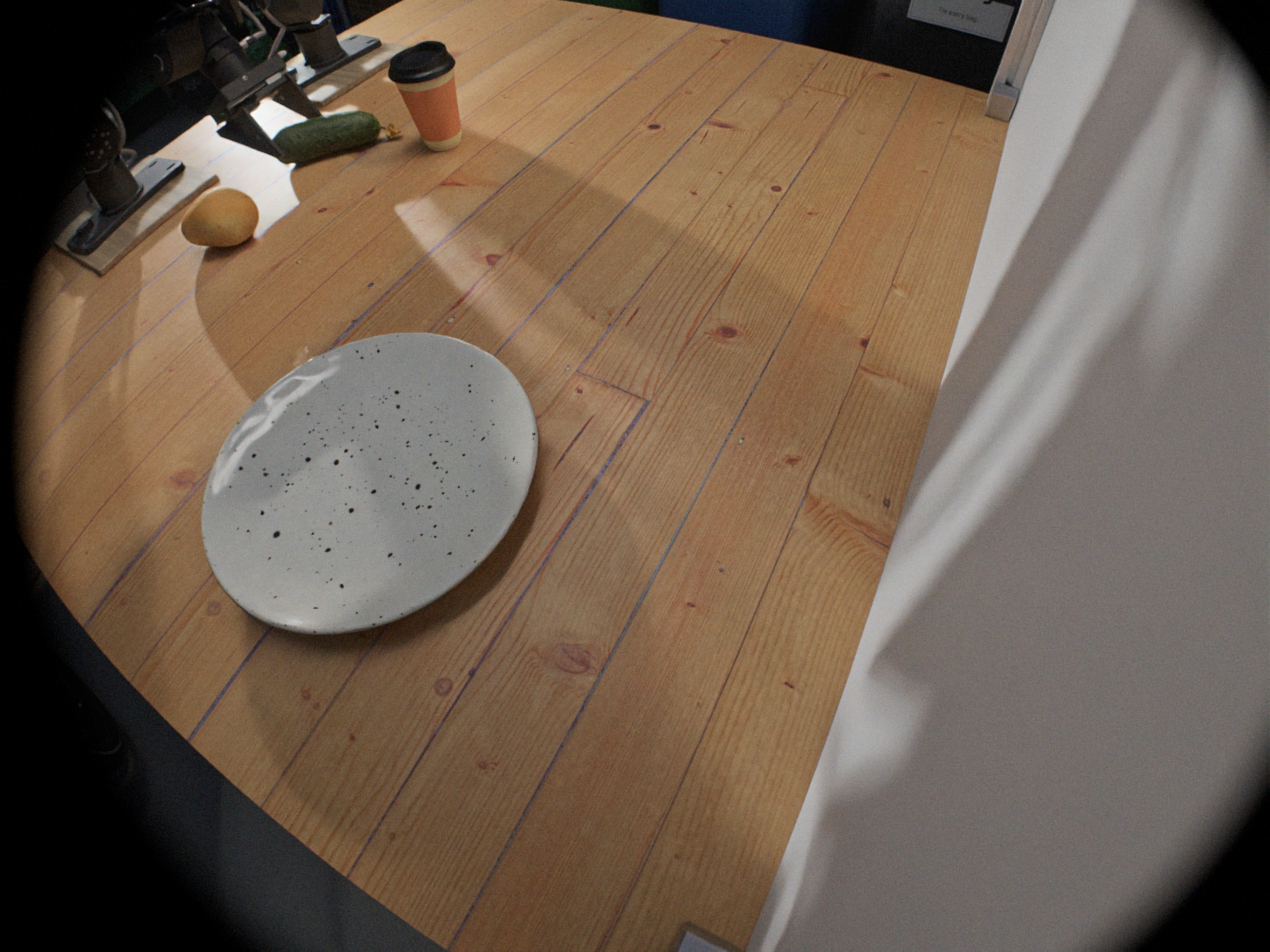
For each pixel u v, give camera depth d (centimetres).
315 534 42.5
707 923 30.7
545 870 32.1
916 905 13.6
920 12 143.5
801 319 56.3
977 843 12.3
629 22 95.2
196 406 50.1
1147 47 21.2
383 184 68.6
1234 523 8.4
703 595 41.4
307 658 38.3
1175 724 7.9
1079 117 31.7
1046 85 51.3
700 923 30.7
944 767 16.2
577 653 39.1
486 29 94.5
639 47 89.3
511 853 32.5
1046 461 18.5
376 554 41.7
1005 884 10.3
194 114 242.3
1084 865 8.4
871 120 77.4
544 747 35.9
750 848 32.9
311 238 63.1
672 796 34.4
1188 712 7.7
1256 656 6.8
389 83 83.9
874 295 58.2
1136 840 7.5
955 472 31.7
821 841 25.9
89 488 45.1
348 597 39.4
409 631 39.7
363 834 32.6
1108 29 30.0
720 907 31.2
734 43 90.5
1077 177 27.7
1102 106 26.8
